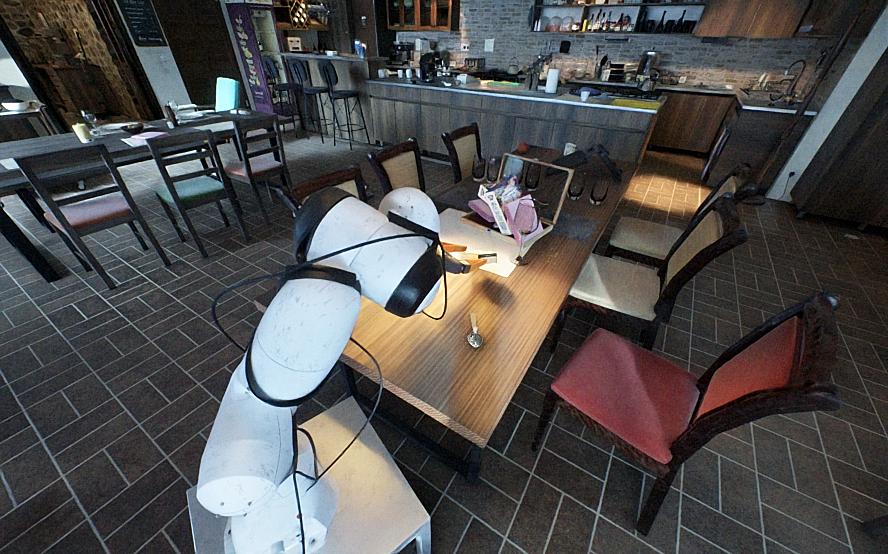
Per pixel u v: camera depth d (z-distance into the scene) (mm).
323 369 426
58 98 6832
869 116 2819
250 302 2233
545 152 2527
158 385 1702
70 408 1592
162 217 3209
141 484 1333
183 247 2777
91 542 1180
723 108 4673
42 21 6744
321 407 1619
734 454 1471
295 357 391
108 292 2290
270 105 6575
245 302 2232
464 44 6615
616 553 1181
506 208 1311
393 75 5253
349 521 699
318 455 807
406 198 496
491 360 904
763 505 1311
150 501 1285
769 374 802
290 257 2684
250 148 5122
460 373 868
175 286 2357
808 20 4046
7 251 2681
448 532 1222
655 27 5053
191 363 1818
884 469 1430
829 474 1410
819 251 2908
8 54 4226
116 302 2209
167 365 1804
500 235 1427
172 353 1871
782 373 769
